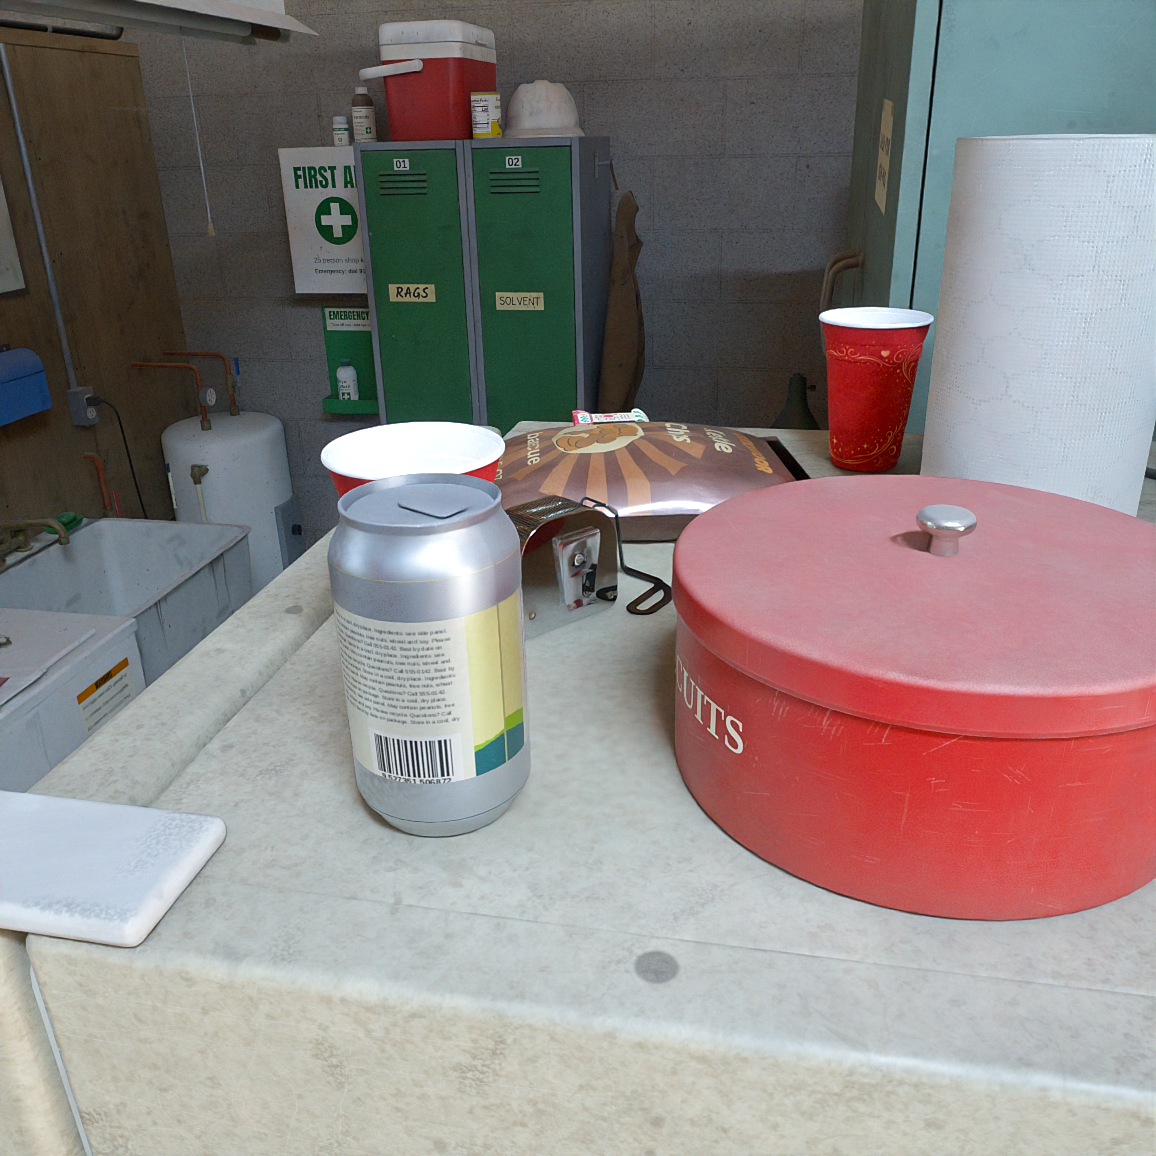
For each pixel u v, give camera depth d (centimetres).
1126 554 37.4
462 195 262.9
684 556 38.4
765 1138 29.7
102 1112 35.7
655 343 315.4
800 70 278.3
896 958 31.2
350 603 33.4
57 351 285.2
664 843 36.6
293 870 35.7
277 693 47.2
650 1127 30.5
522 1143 31.9
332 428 348.7
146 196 320.1
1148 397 48.5
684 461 62.5
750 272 301.6
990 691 29.0
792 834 34.1
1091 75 79.3
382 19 294.0
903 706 30.0
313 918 33.4
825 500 43.5
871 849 32.5
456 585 32.6
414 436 48.3
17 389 252.9
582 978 30.8
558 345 273.4
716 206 296.3
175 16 160.3
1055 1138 27.6
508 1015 29.9
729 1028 29.0
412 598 32.5
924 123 83.0
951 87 81.5
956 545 37.3
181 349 343.9
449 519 32.4
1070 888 32.1
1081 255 45.1
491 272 269.2
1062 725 29.3
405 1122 32.6
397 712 34.2
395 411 290.3
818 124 282.5
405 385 286.6
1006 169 45.7
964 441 51.1
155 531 287.0
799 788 33.2
